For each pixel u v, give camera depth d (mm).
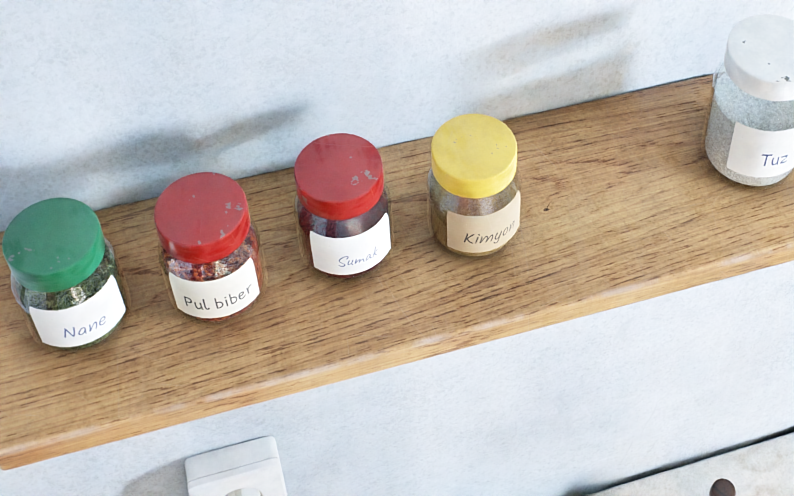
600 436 1313
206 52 777
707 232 850
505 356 1142
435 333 787
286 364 767
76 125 783
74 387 750
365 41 814
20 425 732
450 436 1212
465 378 1146
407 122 881
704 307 1196
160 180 841
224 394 753
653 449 1376
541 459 1307
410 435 1186
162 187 846
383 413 1143
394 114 871
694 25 909
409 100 866
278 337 779
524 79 890
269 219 839
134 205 841
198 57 778
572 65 896
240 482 1081
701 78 945
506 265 824
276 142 852
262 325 785
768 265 854
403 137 890
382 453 1193
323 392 1086
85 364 760
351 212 761
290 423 1104
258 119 831
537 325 811
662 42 911
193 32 763
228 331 781
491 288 811
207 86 797
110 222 831
